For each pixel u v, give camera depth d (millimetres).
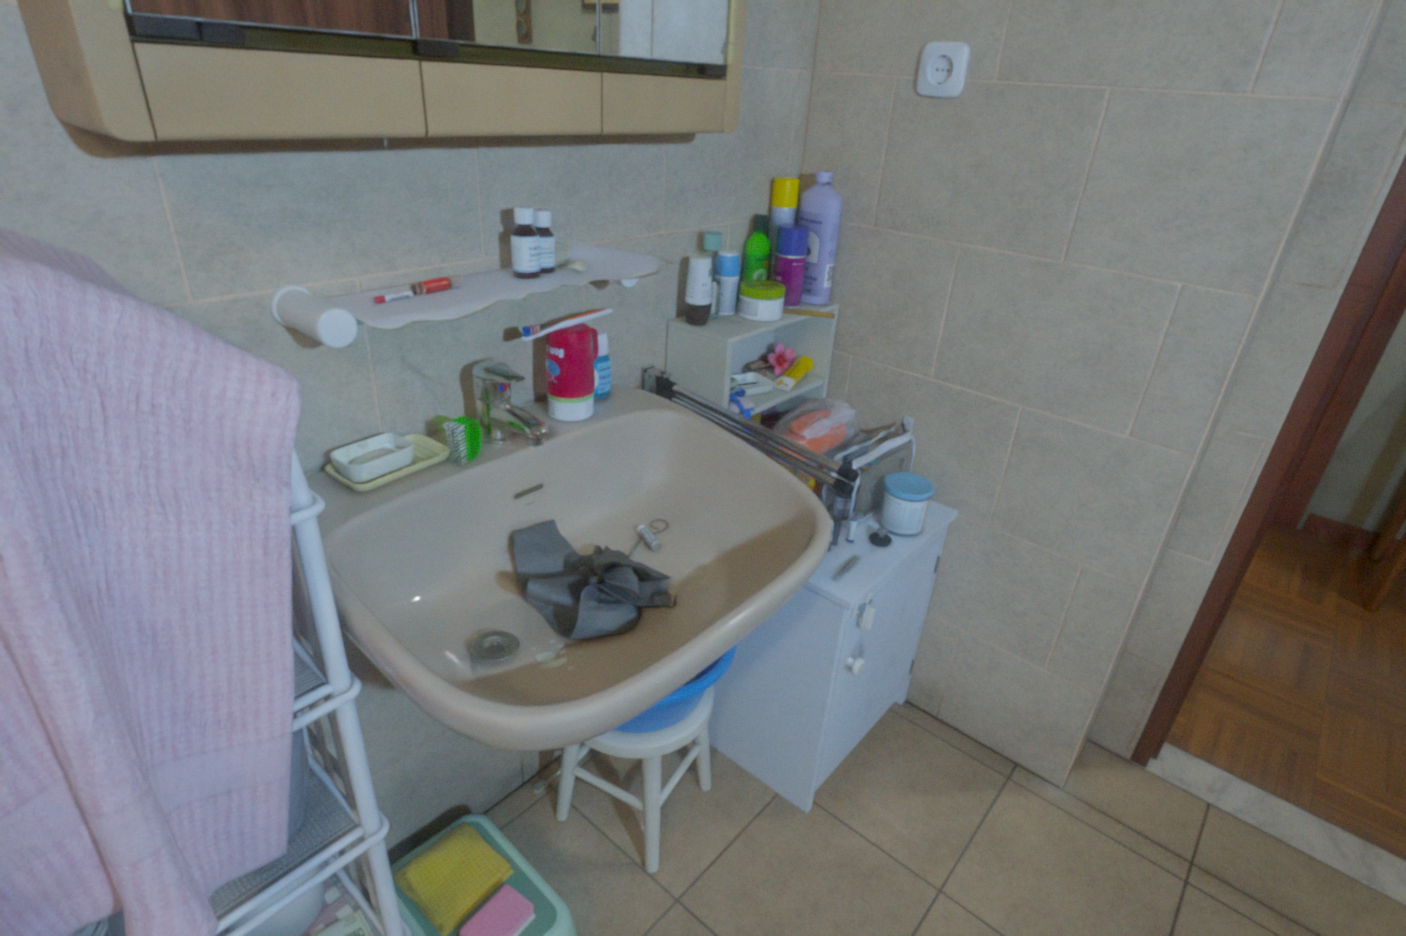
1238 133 1024
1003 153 1226
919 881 1336
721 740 1552
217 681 616
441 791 1297
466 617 912
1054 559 1389
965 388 1399
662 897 1283
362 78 677
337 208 838
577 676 835
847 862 1361
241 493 573
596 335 1116
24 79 616
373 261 889
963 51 1207
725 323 1322
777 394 1454
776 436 1123
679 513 1136
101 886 600
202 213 742
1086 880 1356
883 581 1319
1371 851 1444
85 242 681
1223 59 1010
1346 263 1130
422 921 1091
